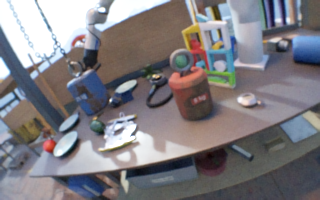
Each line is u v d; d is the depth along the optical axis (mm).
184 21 664
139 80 707
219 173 648
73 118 609
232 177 617
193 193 632
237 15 324
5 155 2323
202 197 792
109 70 813
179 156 246
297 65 308
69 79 832
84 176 375
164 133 314
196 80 258
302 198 472
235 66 429
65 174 306
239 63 426
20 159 2061
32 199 1187
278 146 588
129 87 663
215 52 325
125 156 295
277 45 408
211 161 658
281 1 627
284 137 639
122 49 744
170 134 304
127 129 372
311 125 581
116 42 719
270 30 601
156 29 688
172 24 674
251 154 643
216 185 619
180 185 699
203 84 265
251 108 267
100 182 412
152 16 648
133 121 405
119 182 934
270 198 585
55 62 755
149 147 294
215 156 695
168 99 424
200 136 266
